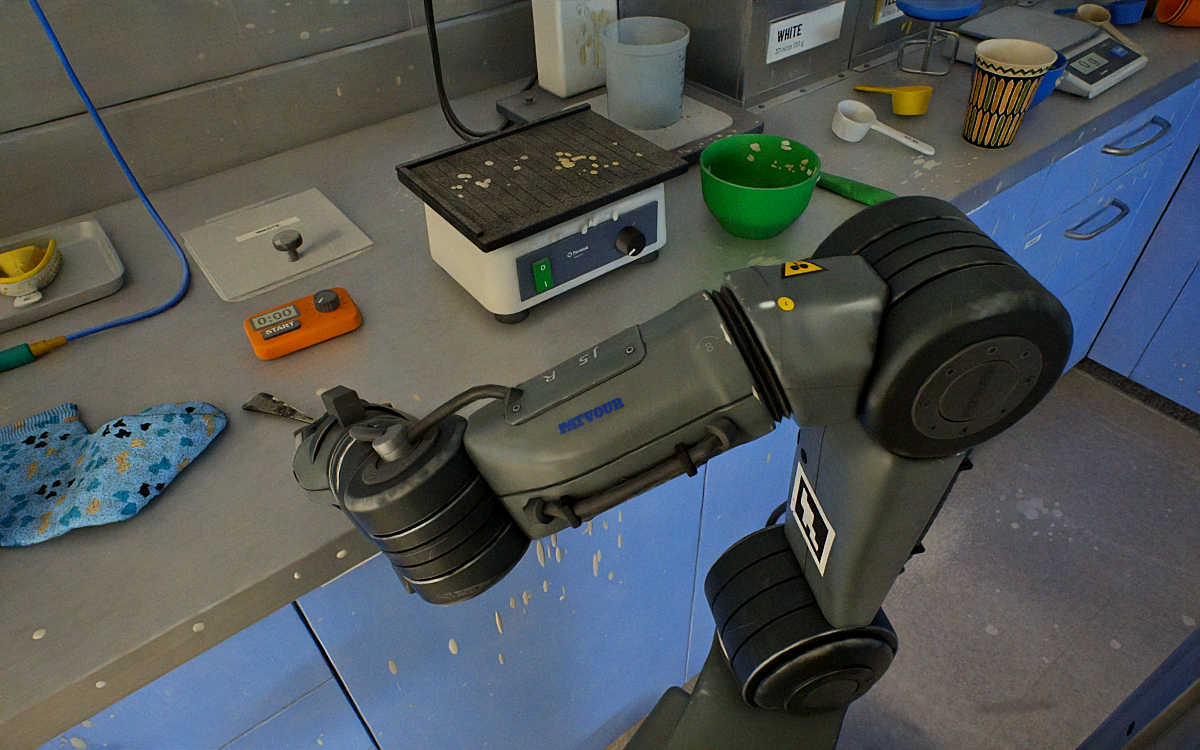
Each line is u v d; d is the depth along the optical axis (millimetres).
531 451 308
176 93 885
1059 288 1407
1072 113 1020
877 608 425
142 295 762
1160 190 1480
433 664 753
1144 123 1213
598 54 1025
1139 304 1700
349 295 724
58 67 814
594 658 987
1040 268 1275
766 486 1037
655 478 302
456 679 797
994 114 915
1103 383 1924
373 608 647
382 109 1042
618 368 304
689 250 798
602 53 1028
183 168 924
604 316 719
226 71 916
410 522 310
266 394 642
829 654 433
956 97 1066
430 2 932
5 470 580
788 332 289
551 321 715
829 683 445
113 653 477
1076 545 1580
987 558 1563
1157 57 1155
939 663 1400
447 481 312
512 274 674
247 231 836
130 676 489
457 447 318
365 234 833
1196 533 1594
